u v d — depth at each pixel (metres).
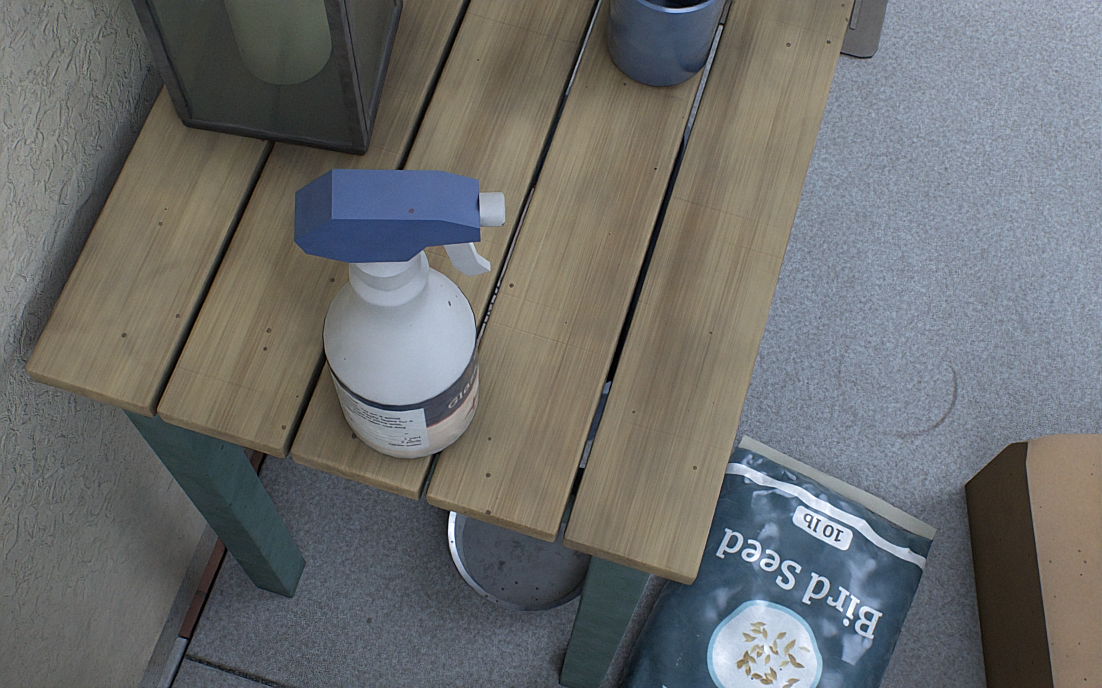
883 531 1.600
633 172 0.977
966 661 1.598
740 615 1.518
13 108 0.850
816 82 1.011
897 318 1.756
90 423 1.113
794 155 0.987
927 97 1.880
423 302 0.745
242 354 0.914
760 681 1.489
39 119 0.886
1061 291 1.779
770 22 1.028
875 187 1.825
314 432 0.896
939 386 1.724
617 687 1.571
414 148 0.977
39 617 1.128
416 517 1.635
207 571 1.601
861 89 1.880
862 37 1.906
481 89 0.997
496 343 0.924
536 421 0.905
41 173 0.910
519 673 1.572
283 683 1.558
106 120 0.981
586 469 0.895
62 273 0.984
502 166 0.974
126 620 1.343
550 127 0.992
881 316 1.756
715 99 1.002
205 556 1.588
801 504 1.584
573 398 0.912
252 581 1.568
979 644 1.606
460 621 1.591
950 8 1.936
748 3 1.034
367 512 1.634
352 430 0.898
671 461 0.899
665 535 0.880
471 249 0.706
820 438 1.692
